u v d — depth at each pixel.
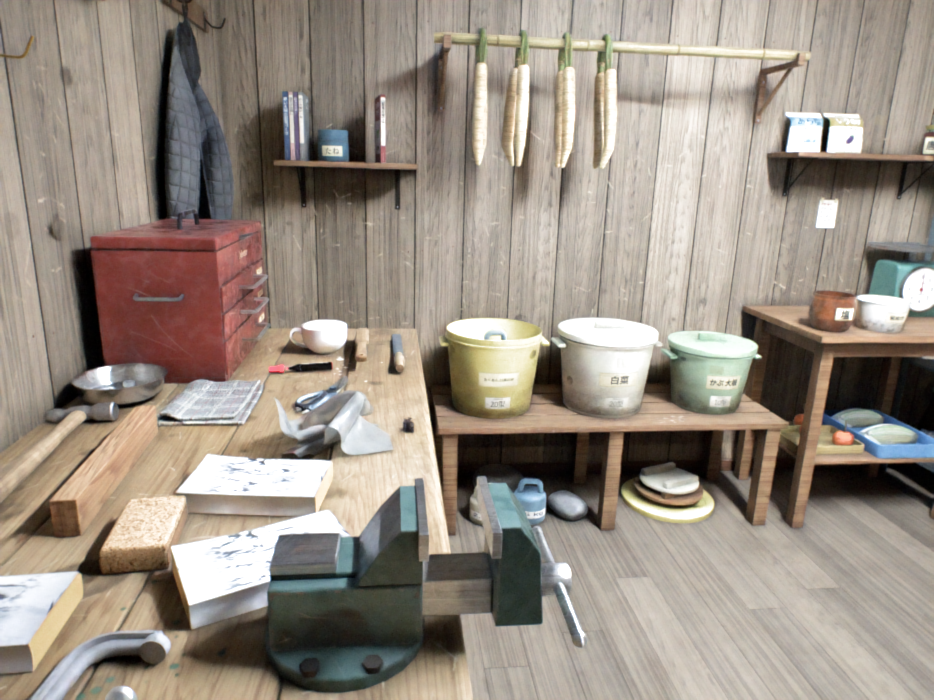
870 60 2.536
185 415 1.110
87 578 0.690
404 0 2.308
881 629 1.925
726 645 1.841
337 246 2.505
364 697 0.546
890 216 2.713
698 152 2.558
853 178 2.653
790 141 2.494
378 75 2.362
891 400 2.824
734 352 2.321
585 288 2.654
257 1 2.260
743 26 2.453
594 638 1.854
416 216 2.508
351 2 2.291
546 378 2.738
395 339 1.661
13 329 1.045
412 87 2.385
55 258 1.176
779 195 2.639
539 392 2.613
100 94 1.358
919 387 2.941
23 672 0.563
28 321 1.088
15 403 1.050
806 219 2.677
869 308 2.310
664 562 2.228
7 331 1.029
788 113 2.513
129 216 1.507
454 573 0.603
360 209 2.479
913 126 2.623
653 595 2.051
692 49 2.223
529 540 0.568
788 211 2.660
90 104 1.313
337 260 2.519
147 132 1.619
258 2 2.261
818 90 2.545
